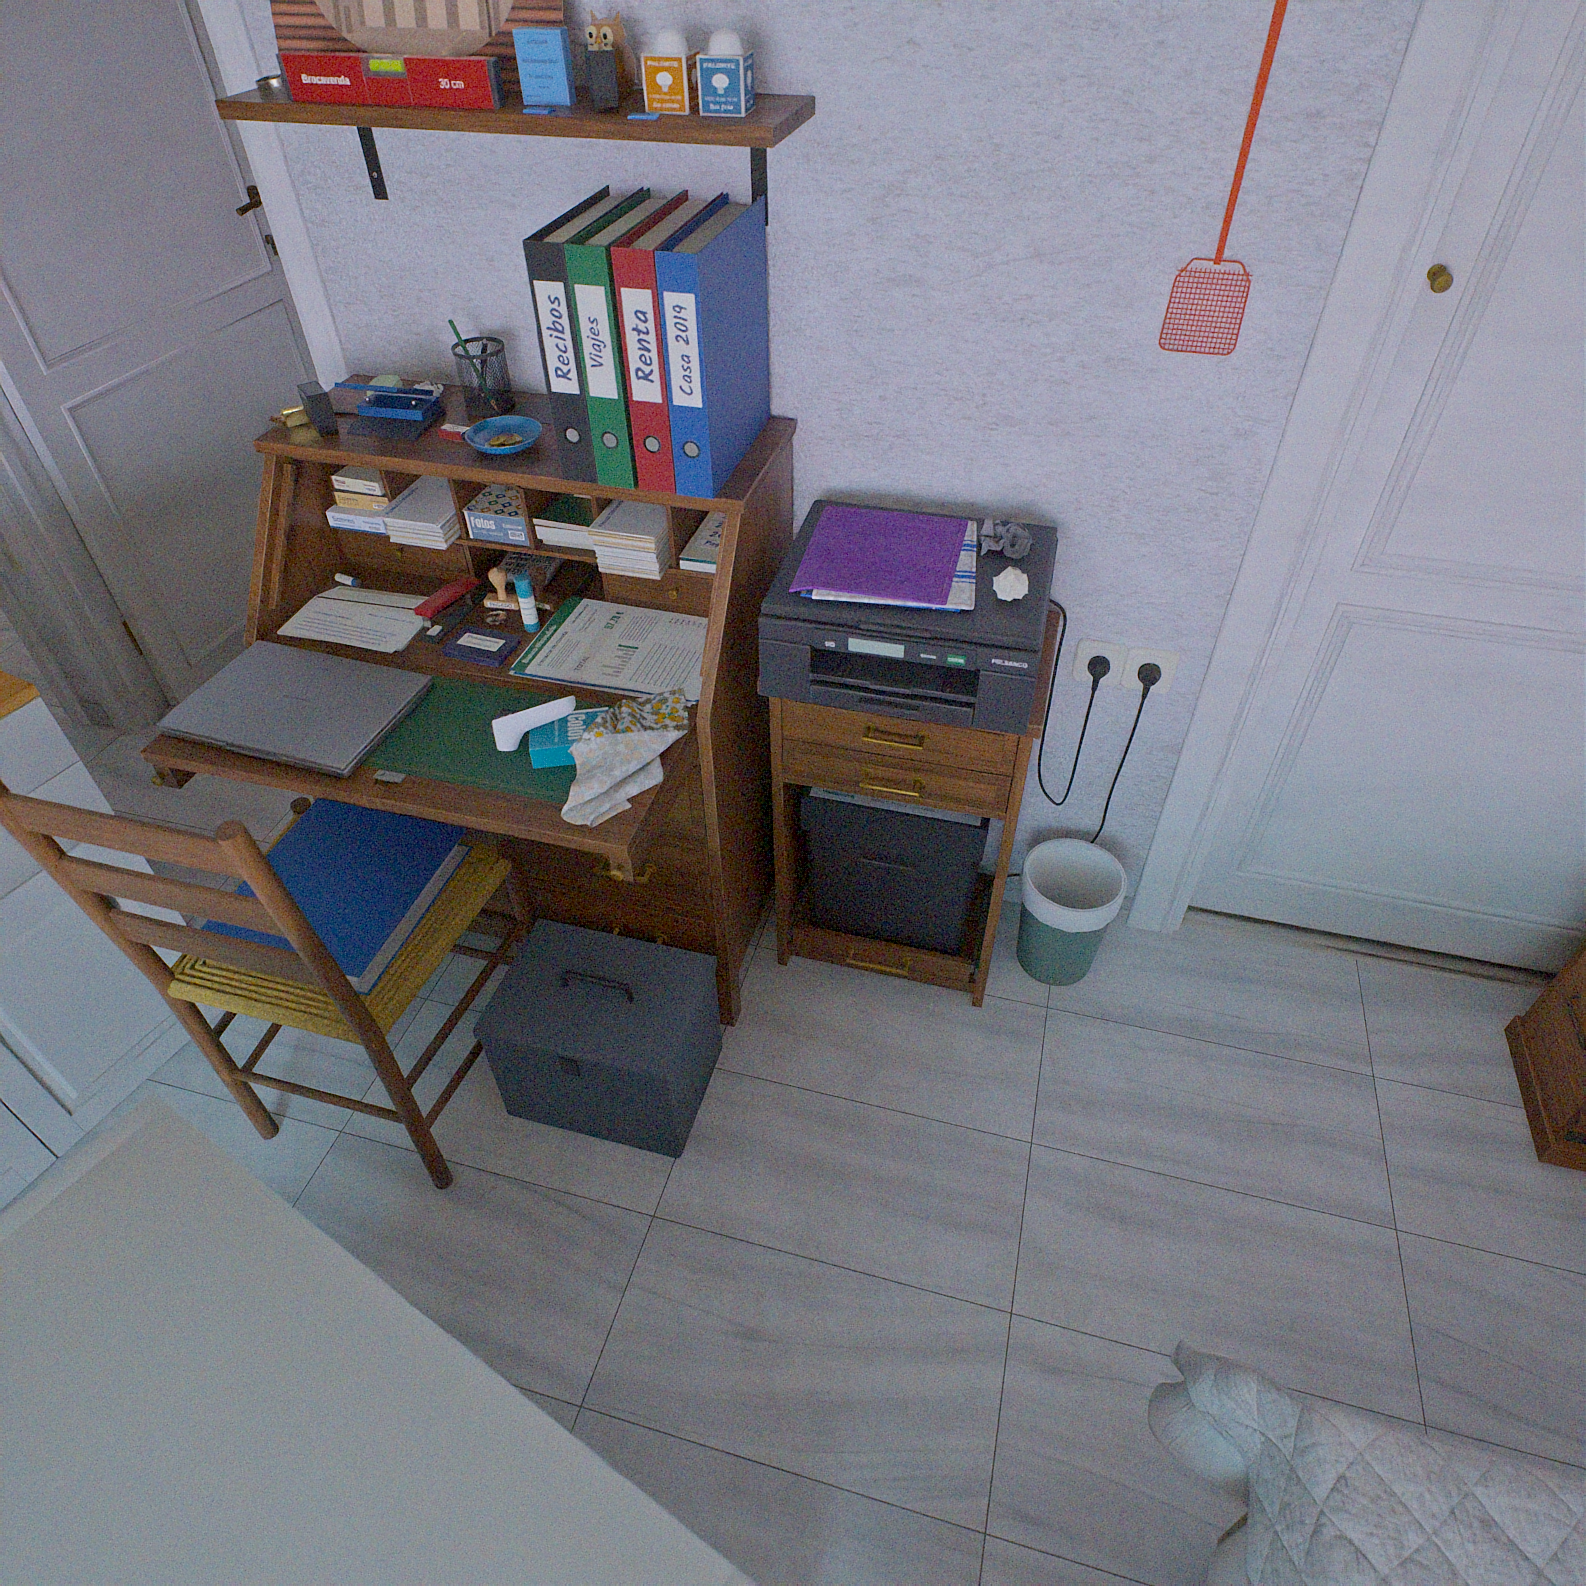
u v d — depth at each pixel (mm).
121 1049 1882
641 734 1434
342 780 1426
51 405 2270
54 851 1328
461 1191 1789
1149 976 2110
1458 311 1384
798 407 1652
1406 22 1164
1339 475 1490
